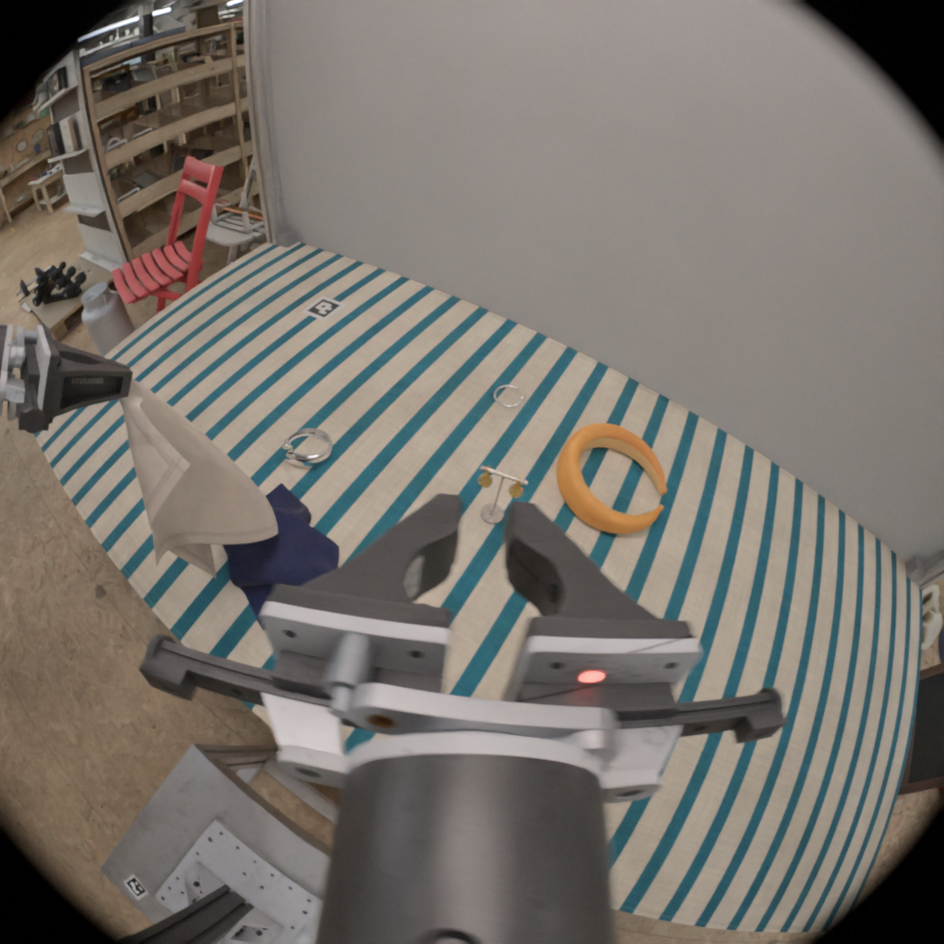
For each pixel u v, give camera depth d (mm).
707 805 371
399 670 95
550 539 140
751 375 602
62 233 2633
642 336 677
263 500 453
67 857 524
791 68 241
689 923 273
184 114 1795
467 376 709
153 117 1623
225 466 363
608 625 95
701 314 586
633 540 570
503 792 57
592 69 391
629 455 639
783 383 572
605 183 519
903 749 368
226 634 448
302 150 715
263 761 803
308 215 854
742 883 298
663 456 657
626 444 627
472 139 562
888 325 390
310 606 92
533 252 673
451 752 63
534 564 137
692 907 288
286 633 91
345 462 596
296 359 700
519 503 158
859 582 554
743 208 432
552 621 95
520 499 589
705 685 461
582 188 544
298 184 794
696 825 357
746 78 291
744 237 461
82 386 200
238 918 330
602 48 358
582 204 564
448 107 531
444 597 506
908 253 303
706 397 683
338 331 748
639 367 724
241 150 2130
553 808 56
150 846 409
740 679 465
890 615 517
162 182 1785
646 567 548
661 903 298
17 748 676
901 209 272
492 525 564
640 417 699
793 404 583
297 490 564
